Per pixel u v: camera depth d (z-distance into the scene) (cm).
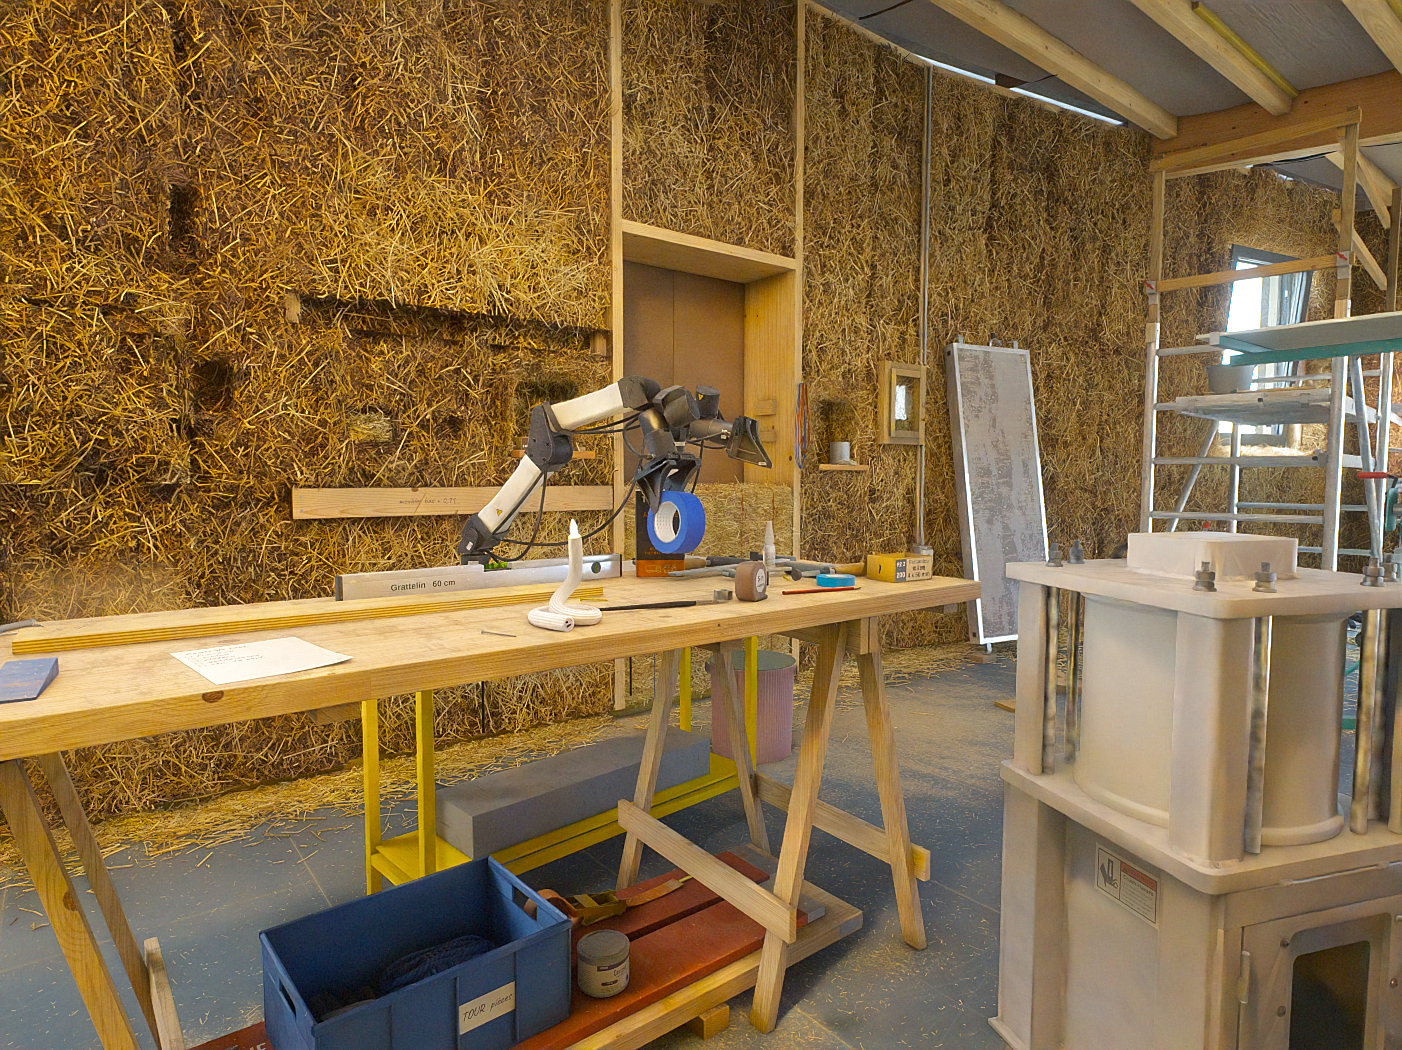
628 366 360.3
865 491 417.8
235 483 237.4
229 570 238.5
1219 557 116.1
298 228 245.1
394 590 144.4
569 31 297.9
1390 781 118.8
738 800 245.9
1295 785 110.8
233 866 204.3
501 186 281.8
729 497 353.5
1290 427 625.4
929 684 381.8
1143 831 114.7
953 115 441.2
